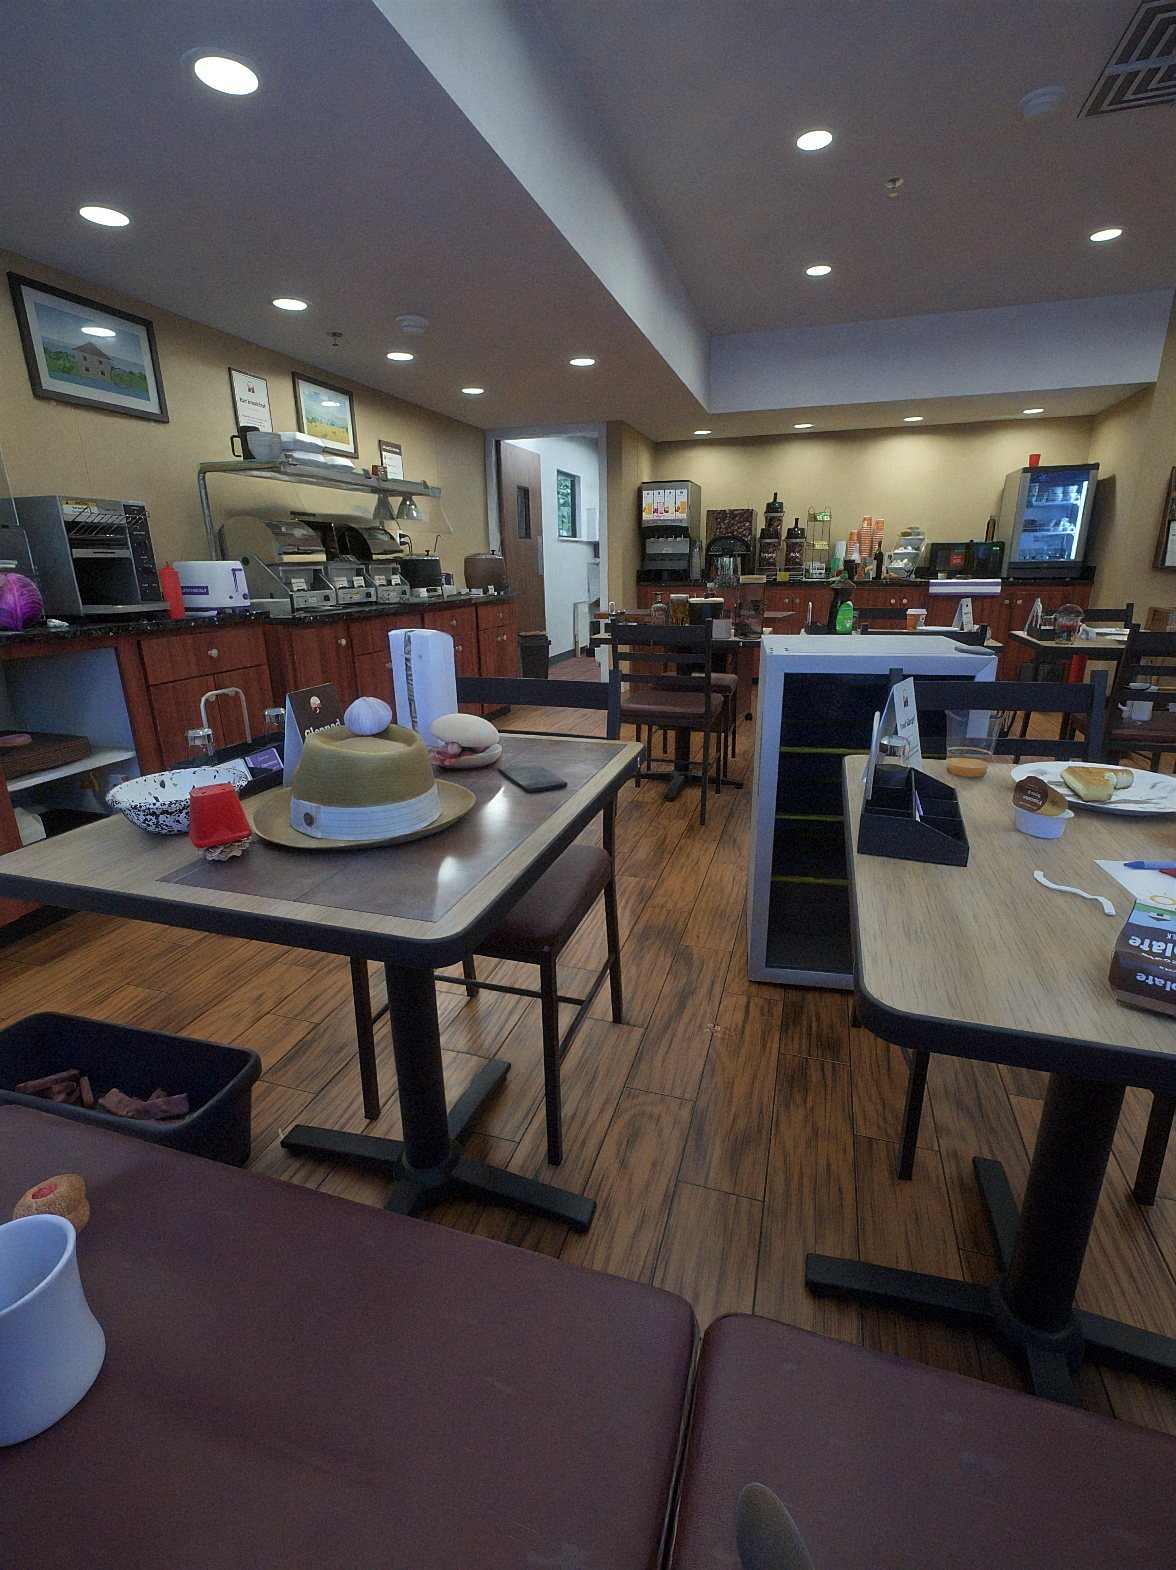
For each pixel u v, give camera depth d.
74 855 0.827
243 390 3.409
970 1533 0.455
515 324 3.242
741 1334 0.574
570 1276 0.623
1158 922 0.534
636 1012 1.746
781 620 4.235
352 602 3.665
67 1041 1.424
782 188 3.085
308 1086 1.512
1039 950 0.602
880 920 0.656
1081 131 2.698
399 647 1.269
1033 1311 0.950
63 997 1.837
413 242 2.404
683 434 6.114
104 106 1.676
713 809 3.164
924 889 0.716
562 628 7.878
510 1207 1.196
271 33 1.453
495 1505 0.471
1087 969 0.574
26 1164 0.747
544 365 3.922
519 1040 1.649
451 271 2.646
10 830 2.010
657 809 3.173
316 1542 0.459
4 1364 0.493
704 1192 1.246
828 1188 1.251
